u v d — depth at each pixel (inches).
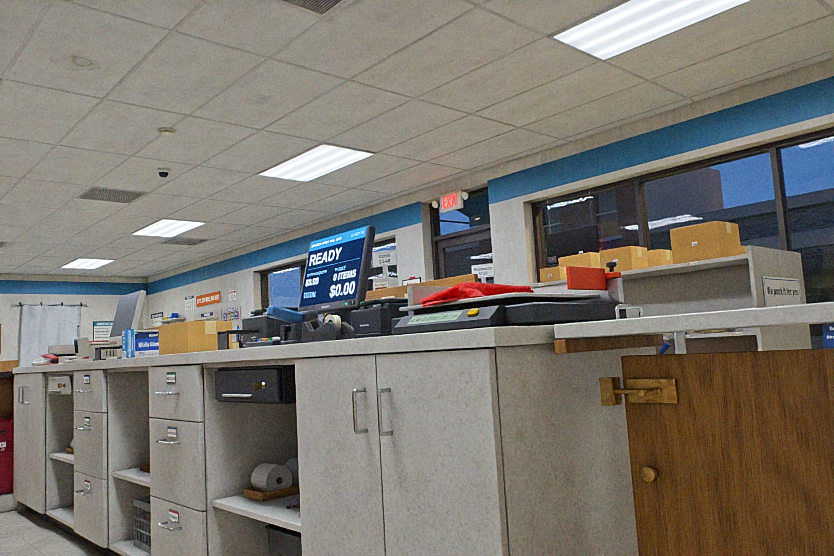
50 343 503.19
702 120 212.19
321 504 67.71
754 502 49.57
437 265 309.59
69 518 138.93
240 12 142.60
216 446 90.30
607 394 57.27
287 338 78.20
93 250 419.61
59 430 151.64
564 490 55.69
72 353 166.68
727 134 206.22
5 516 164.60
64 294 517.82
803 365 47.39
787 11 156.58
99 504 118.84
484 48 166.73
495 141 243.47
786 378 48.19
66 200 292.15
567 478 56.15
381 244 339.64
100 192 281.63
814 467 46.68
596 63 179.53
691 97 209.62
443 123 220.65
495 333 51.08
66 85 174.09
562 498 55.39
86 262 462.75
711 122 210.03
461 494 53.29
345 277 88.84
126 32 148.30
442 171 280.56
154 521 99.92
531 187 262.26
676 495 54.03
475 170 282.04
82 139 215.73
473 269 241.76
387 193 313.62
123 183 270.36
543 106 210.21
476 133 233.03
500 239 273.40
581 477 57.45
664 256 162.80
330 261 92.74
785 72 193.88
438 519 55.14
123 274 537.10
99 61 161.56
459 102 202.55
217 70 170.39
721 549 51.25
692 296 152.03
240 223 363.22
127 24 144.85
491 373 51.53
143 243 405.85
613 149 235.67
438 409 55.52
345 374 65.31
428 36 158.37
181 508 92.88
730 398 51.08
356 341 63.90
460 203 288.51
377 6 143.44
